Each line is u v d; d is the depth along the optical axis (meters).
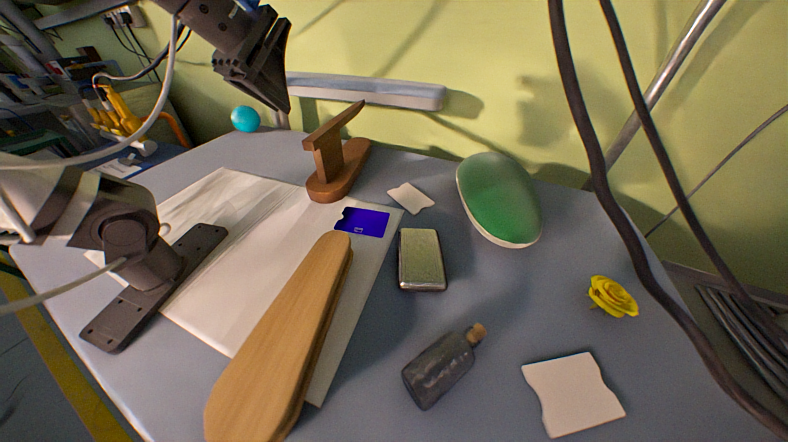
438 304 0.267
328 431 0.173
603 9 0.145
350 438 0.170
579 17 0.391
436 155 0.724
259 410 0.153
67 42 1.161
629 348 0.222
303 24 0.609
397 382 0.204
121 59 1.049
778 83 0.317
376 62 0.607
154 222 0.219
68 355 0.830
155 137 0.960
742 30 0.300
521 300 0.272
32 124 1.198
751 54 0.311
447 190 0.459
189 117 1.138
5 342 0.849
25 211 0.142
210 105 1.003
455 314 0.258
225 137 0.665
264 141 0.639
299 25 0.615
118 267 0.201
